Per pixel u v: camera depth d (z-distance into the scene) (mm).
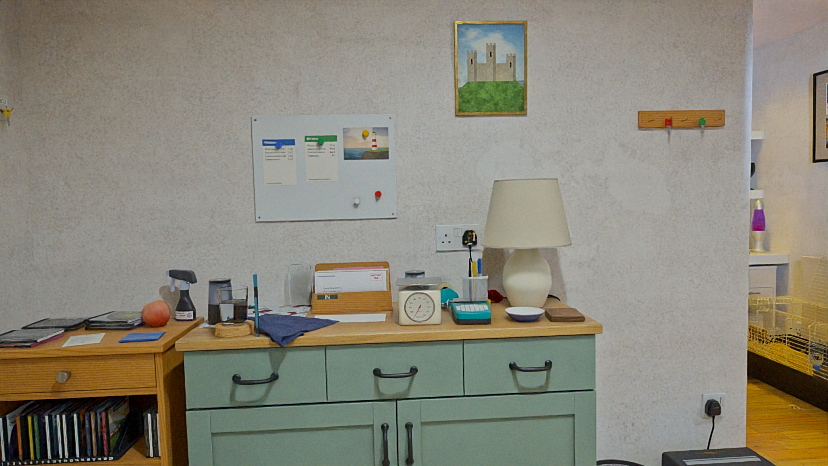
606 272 1851
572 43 1791
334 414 1400
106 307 1745
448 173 1791
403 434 1416
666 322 1877
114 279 1741
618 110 1816
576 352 1433
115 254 1736
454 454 1437
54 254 1723
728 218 1867
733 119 1845
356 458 1420
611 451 1895
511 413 1433
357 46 1744
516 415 1434
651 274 1862
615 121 1818
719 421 1915
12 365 1393
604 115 1814
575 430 1448
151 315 1570
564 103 1802
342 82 1749
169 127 1721
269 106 1738
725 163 1854
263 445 1401
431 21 1755
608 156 1824
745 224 1873
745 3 1822
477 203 1805
